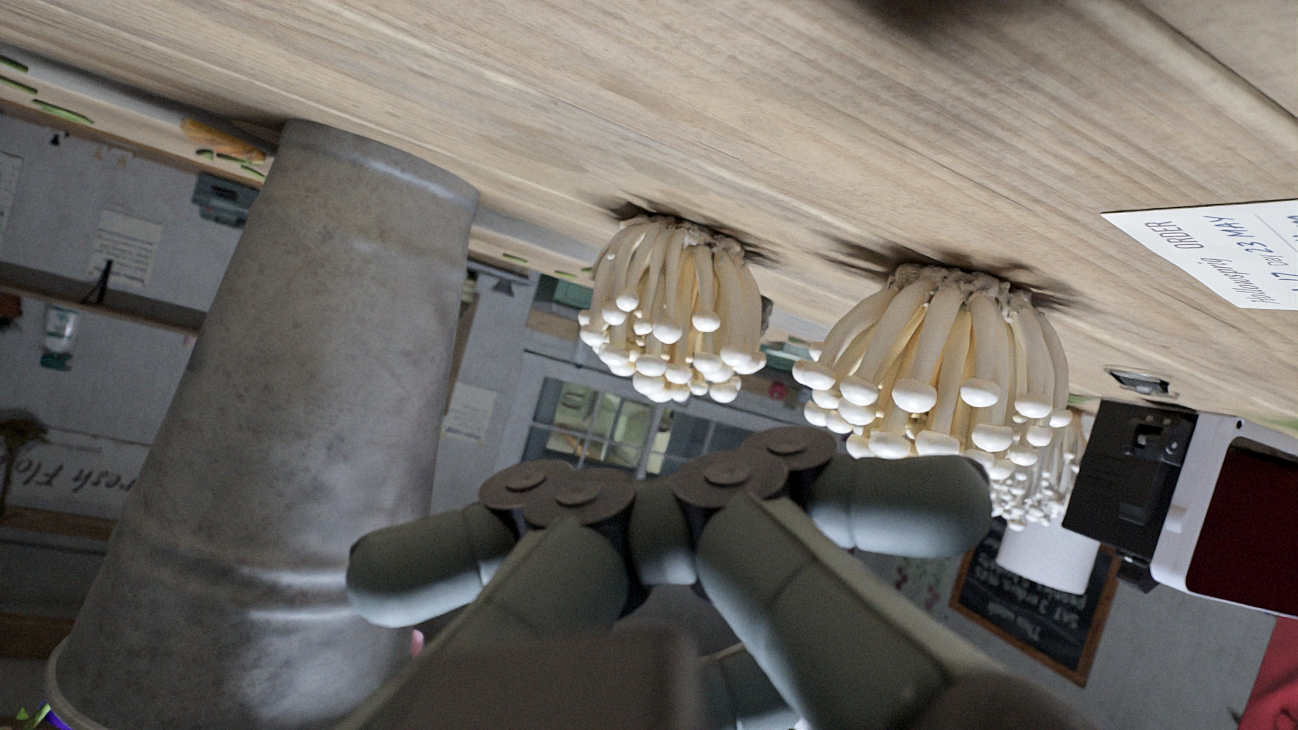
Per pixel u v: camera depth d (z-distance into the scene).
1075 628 2.935
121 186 2.649
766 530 0.081
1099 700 2.777
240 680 0.332
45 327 2.531
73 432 2.694
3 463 2.630
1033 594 3.156
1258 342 0.246
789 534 0.079
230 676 0.330
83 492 2.733
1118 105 0.121
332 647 0.357
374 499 0.366
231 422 0.334
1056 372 0.269
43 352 2.636
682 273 0.331
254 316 0.340
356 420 0.353
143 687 0.323
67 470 2.704
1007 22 0.107
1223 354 0.279
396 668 0.408
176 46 0.276
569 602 0.080
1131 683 2.683
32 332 2.615
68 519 2.724
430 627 3.314
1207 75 0.107
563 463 0.111
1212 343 0.266
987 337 0.240
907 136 0.160
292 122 0.357
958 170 0.171
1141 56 0.106
